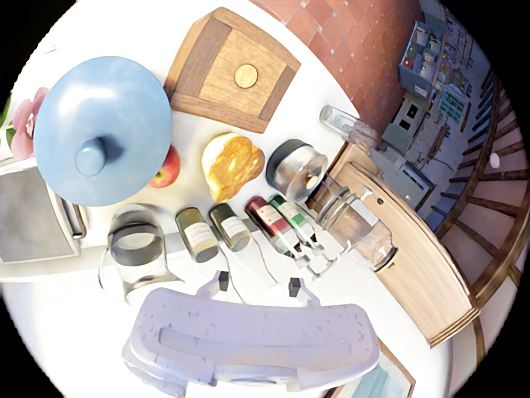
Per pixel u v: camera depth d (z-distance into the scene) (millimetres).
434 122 2800
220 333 94
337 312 115
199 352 78
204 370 65
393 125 3571
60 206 127
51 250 126
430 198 3393
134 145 100
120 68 57
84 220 194
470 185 1321
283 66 167
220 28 96
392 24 883
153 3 60
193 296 122
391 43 1248
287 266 504
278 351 86
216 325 100
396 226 576
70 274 160
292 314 115
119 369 111
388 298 559
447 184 2863
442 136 2497
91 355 93
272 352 85
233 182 323
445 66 983
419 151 3415
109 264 234
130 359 59
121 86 65
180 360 67
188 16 103
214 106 164
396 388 162
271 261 494
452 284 330
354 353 75
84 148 56
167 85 146
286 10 620
